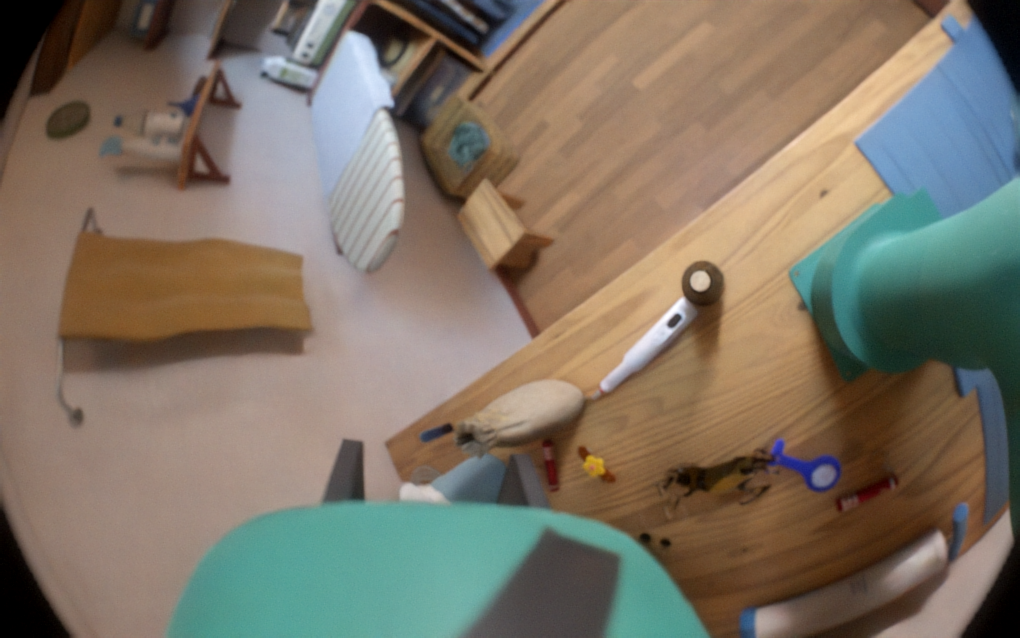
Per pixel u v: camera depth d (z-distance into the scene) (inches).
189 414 16.22
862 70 21.26
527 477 2.31
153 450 12.77
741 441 10.93
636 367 12.95
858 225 6.19
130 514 9.13
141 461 11.65
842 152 7.72
